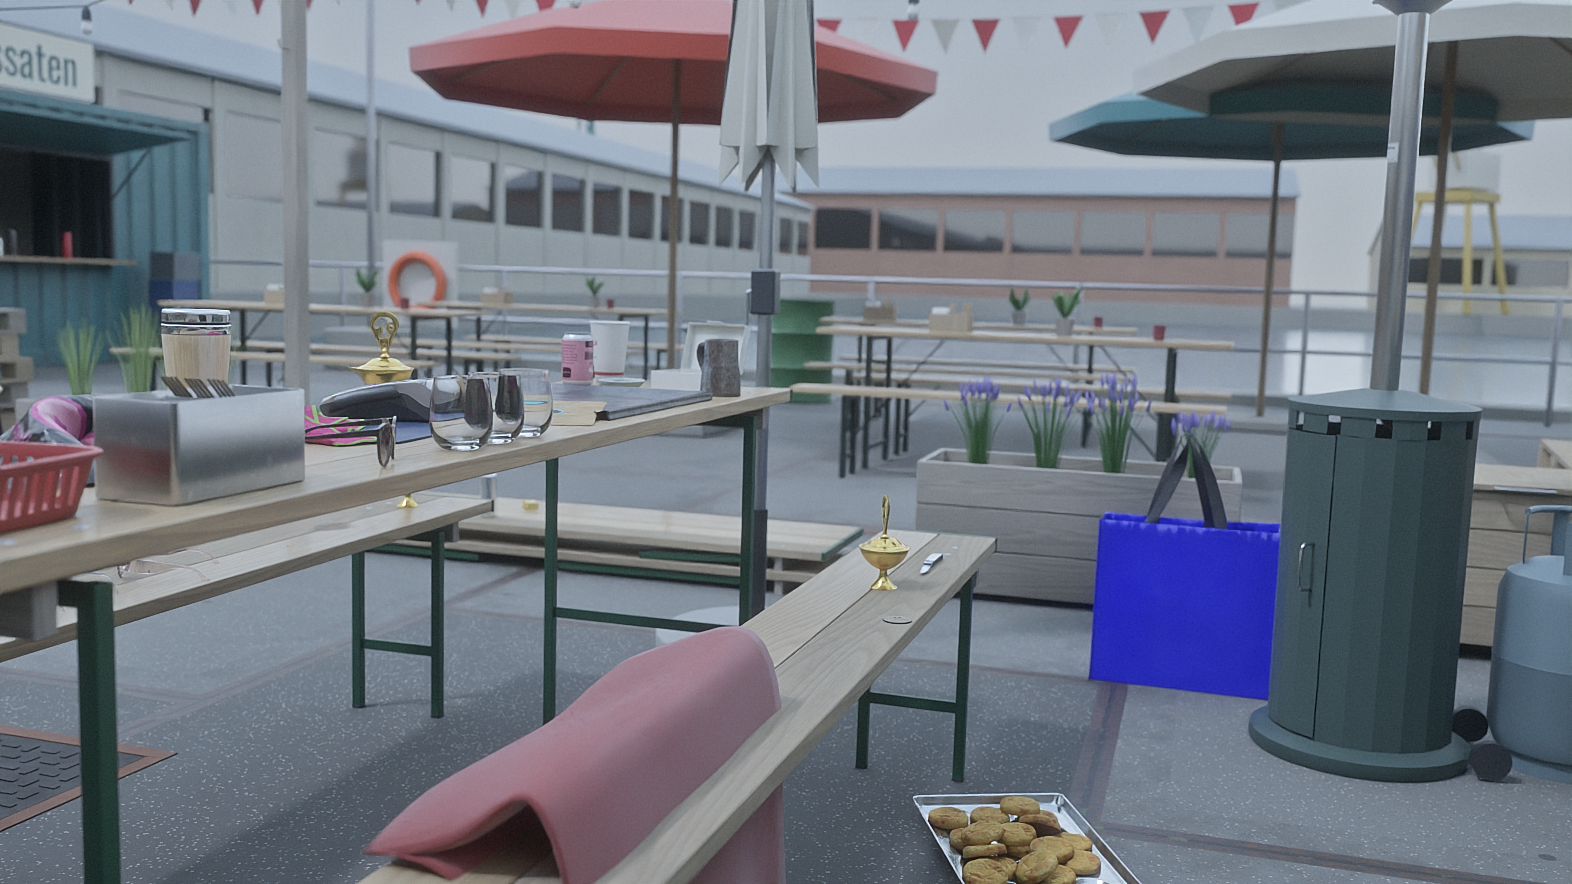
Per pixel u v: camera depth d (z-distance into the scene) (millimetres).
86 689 1172
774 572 4430
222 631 3785
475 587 4415
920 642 3896
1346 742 2921
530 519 4812
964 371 9136
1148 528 3490
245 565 2451
